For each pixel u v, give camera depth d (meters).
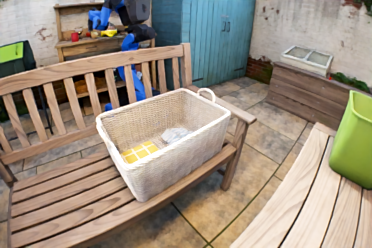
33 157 1.037
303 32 2.241
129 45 1.525
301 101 1.912
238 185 1.083
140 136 0.890
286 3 2.295
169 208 0.902
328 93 1.612
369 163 0.261
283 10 2.379
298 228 0.229
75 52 1.435
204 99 0.854
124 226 0.473
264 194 1.001
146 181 0.496
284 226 0.239
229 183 1.011
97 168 0.648
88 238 0.368
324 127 0.546
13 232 0.271
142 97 1.617
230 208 0.916
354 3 1.477
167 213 0.868
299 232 0.221
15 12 1.127
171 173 0.585
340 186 0.303
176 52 0.957
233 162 0.896
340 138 0.340
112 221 0.445
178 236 0.738
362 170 0.277
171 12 1.965
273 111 2.092
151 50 0.848
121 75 1.631
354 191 0.276
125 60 0.765
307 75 1.775
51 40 1.576
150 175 0.497
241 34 2.757
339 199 0.268
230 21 2.440
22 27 1.256
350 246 0.162
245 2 2.512
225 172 0.976
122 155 0.719
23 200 0.400
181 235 0.745
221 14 2.253
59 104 1.903
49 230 0.340
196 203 0.948
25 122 1.434
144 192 0.525
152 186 0.530
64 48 1.340
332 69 2.034
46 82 0.536
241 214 0.873
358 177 0.287
